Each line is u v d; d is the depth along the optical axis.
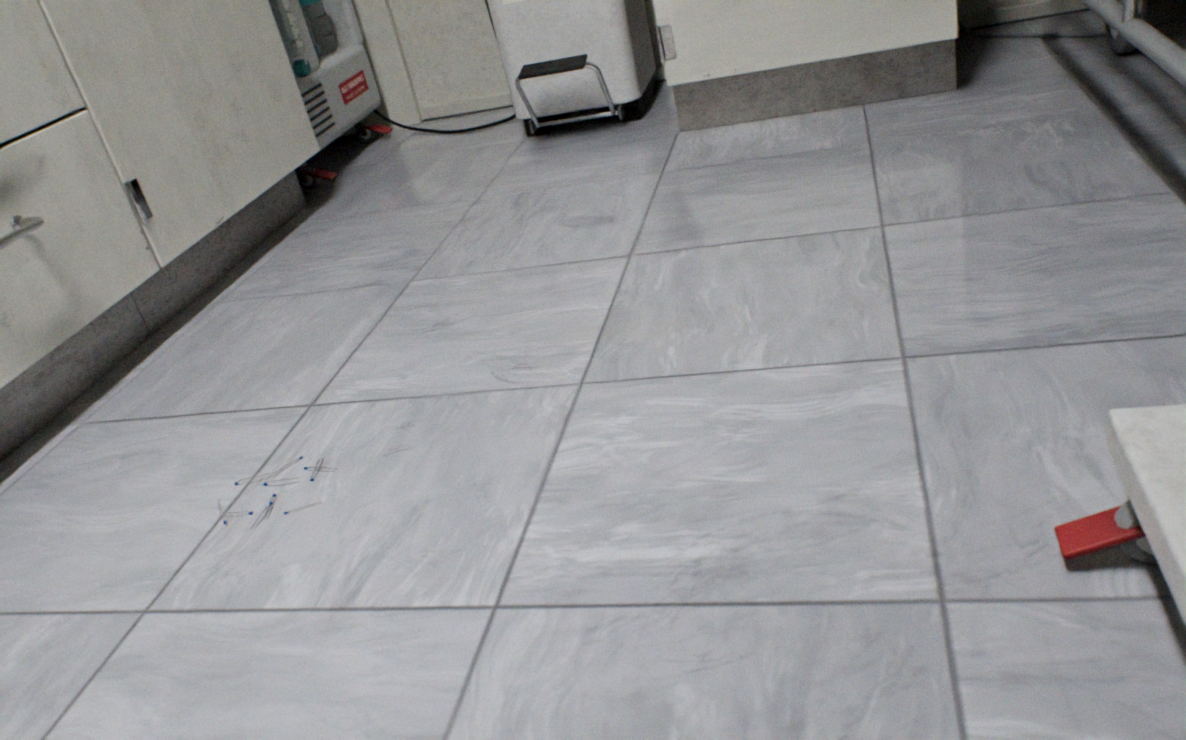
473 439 0.895
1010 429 0.739
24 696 0.711
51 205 1.081
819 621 0.611
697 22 1.463
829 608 0.619
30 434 1.104
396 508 0.822
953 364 0.834
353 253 1.431
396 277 1.306
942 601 0.604
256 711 0.647
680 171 1.441
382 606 0.714
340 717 0.626
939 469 0.716
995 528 0.650
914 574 0.629
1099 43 1.553
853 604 0.618
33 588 0.833
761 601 0.637
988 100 1.424
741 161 1.421
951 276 0.974
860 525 0.681
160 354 1.243
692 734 0.557
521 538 0.750
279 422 1.007
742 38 1.462
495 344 1.060
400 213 1.554
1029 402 0.764
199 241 1.419
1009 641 0.567
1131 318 0.838
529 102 1.733
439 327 1.132
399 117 2.098
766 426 0.812
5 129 1.031
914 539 0.657
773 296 1.019
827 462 0.752
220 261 1.463
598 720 0.580
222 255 1.468
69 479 0.995
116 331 1.246
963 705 0.535
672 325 1.010
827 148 1.391
